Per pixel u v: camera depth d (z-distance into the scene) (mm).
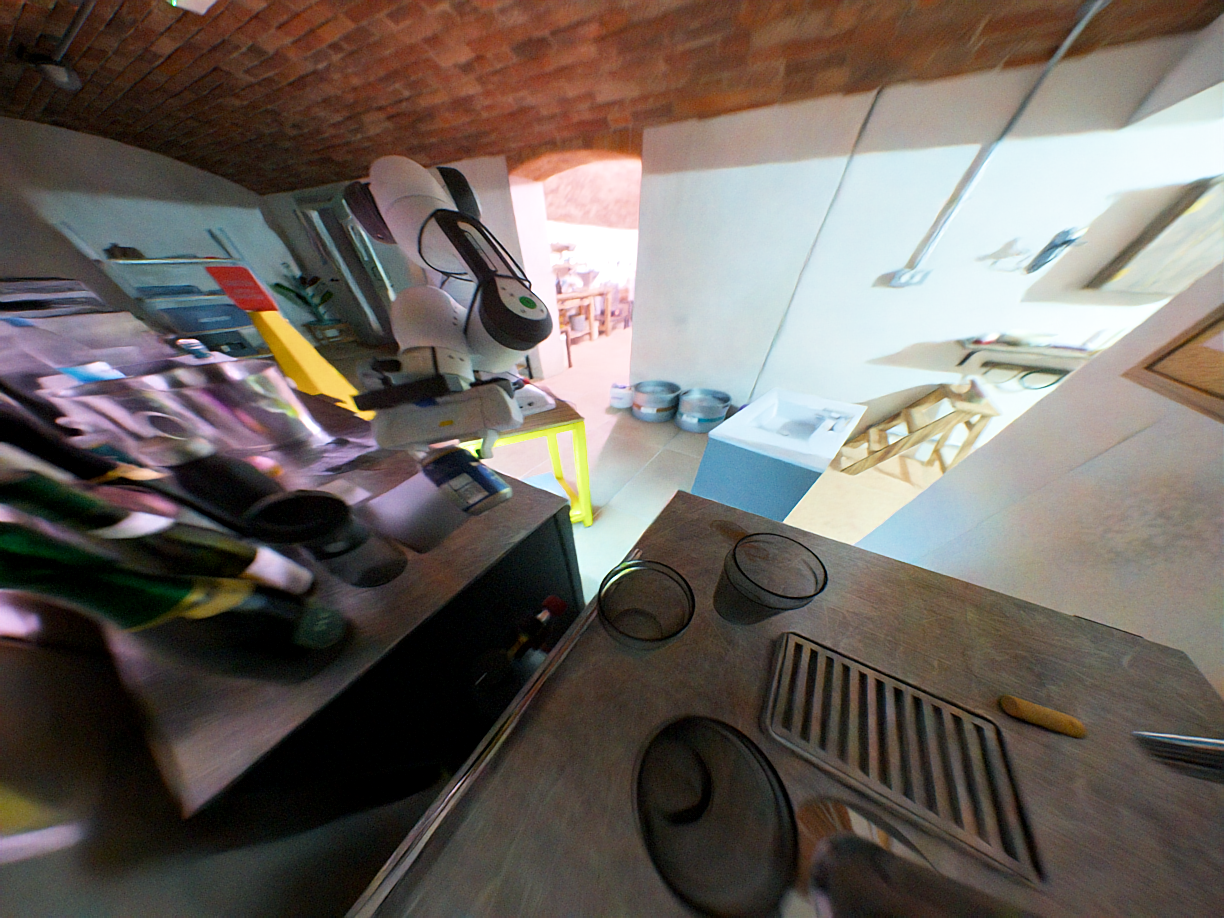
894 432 1999
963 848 220
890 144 1295
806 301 1784
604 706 305
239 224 3527
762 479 1328
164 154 2966
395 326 407
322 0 1232
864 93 1244
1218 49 815
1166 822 243
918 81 1168
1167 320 597
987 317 1490
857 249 1548
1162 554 442
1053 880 221
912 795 244
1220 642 360
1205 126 990
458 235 403
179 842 298
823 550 466
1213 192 990
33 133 2522
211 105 2067
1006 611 387
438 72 1535
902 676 327
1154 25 916
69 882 232
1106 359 676
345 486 617
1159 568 438
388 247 3125
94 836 263
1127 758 274
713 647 351
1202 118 952
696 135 1550
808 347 1936
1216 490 423
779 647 336
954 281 1466
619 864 226
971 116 1169
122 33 1488
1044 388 1521
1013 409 1667
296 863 351
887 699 296
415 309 401
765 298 1870
